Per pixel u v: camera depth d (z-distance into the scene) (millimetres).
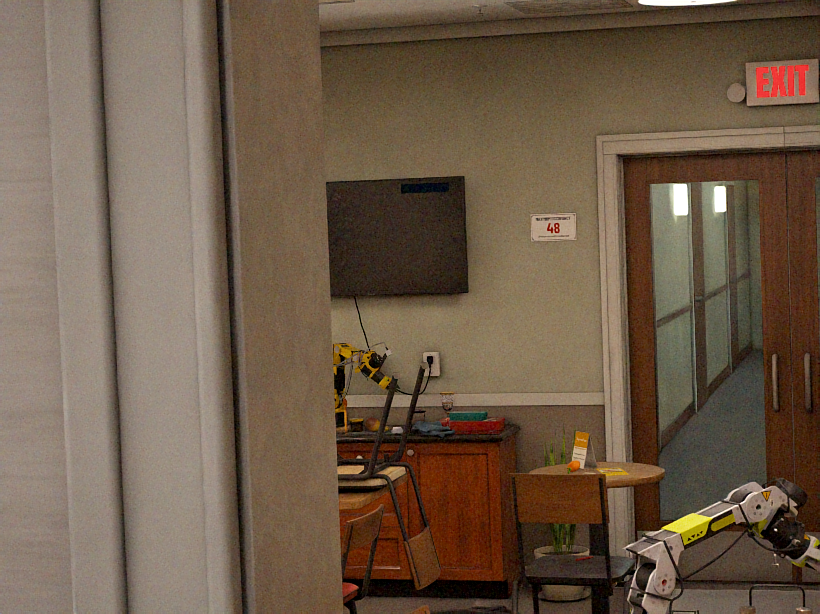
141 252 916
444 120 8847
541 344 8795
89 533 925
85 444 923
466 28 8761
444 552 8596
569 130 8695
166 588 924
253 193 939
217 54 910
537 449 8832
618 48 8612
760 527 3516
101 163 913
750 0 8269
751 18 8418
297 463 998
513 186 8781
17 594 962
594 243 8699
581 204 8703
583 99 8669
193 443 915
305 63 1028
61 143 916
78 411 923
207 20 899
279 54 985
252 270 935
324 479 1045
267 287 957
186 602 922
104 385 918
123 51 912
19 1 941
